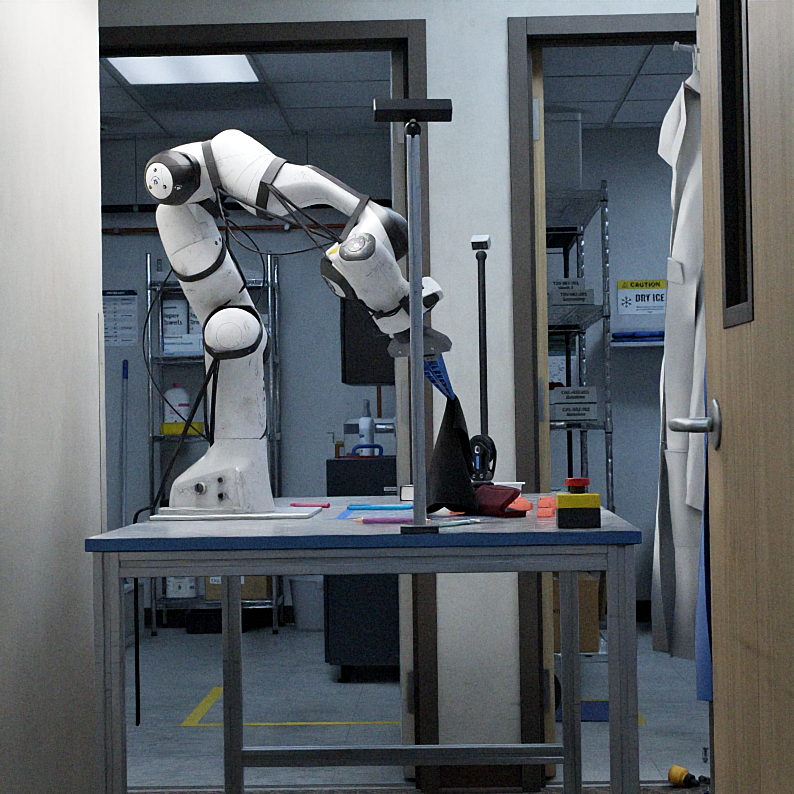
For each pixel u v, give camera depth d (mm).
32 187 3036
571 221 7474
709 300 2364
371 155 9010
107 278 9039
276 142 9026
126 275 9037
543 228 5003
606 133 8978
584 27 4854
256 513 3385
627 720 2808
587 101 8216
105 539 2827
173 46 4928
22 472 2928
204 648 8115
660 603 3242
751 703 2140
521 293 4847
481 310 4299
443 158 4871
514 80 4857
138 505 9015
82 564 3391
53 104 3211
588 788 4864
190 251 3437
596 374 8959
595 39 4915
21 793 2882
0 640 2766
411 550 2818
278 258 9015
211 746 5609
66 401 3275
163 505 8681
